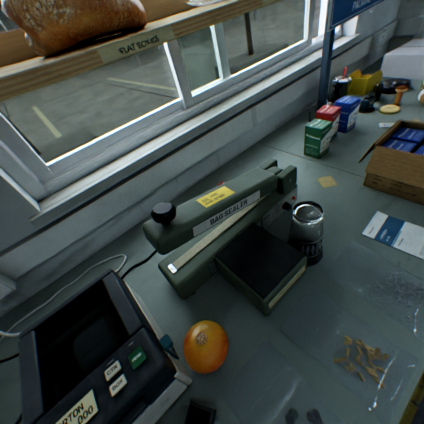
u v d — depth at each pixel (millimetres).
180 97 816
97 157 699
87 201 668
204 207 490
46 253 636
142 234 750
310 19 1037
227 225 589
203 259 535
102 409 306
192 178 894
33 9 277
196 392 418
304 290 508
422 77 1089
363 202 648
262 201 631
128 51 291
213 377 429
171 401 400
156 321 530
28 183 615
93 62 273
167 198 858
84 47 329
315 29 6580
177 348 478
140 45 296
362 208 634
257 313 495
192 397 414
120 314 399
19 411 463
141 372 327
